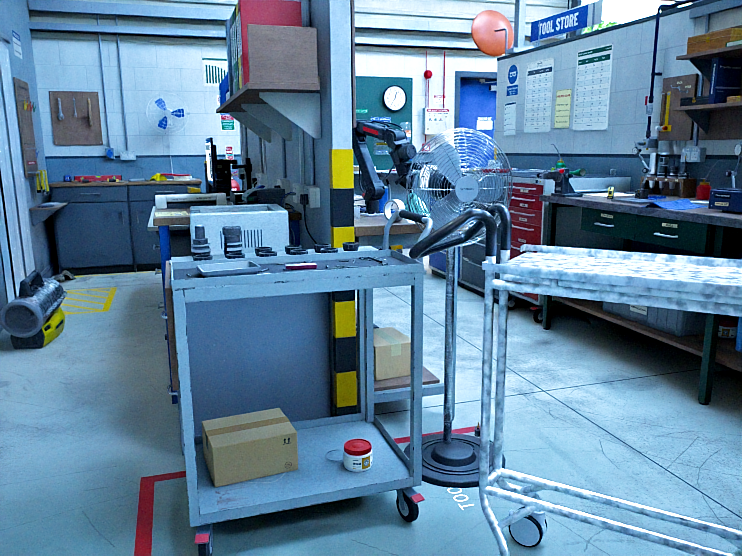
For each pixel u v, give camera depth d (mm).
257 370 2531
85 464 2440
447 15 7217
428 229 1944
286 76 2308
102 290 5473
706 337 2903
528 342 3922
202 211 2689
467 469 2332
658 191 3977
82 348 3872
